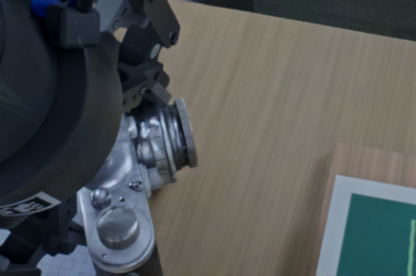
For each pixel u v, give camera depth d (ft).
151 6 1.277
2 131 0.915
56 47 1.023
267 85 1.787
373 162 1.627
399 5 4.570
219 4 5.787
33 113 0.951
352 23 4.753
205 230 1.600
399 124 1.722
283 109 1.751
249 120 1.738
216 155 1.693
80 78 1.010
